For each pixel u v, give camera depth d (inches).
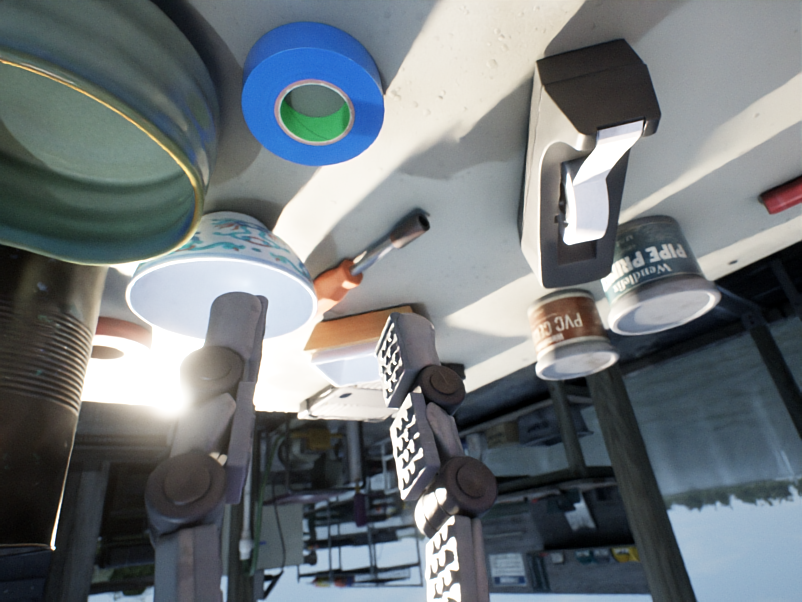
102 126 9.15
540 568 155.22
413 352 4.73
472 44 9.07
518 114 10.74
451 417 4.53
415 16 8.45
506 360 26.38
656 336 126.58
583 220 10.72
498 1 8.39
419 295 18.12
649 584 51.43
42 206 9.10
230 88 9.29
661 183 13.65
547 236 12.08
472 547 3.49
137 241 9.15
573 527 148.09
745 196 14.75
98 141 9.39
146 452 121.68
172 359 20.77
